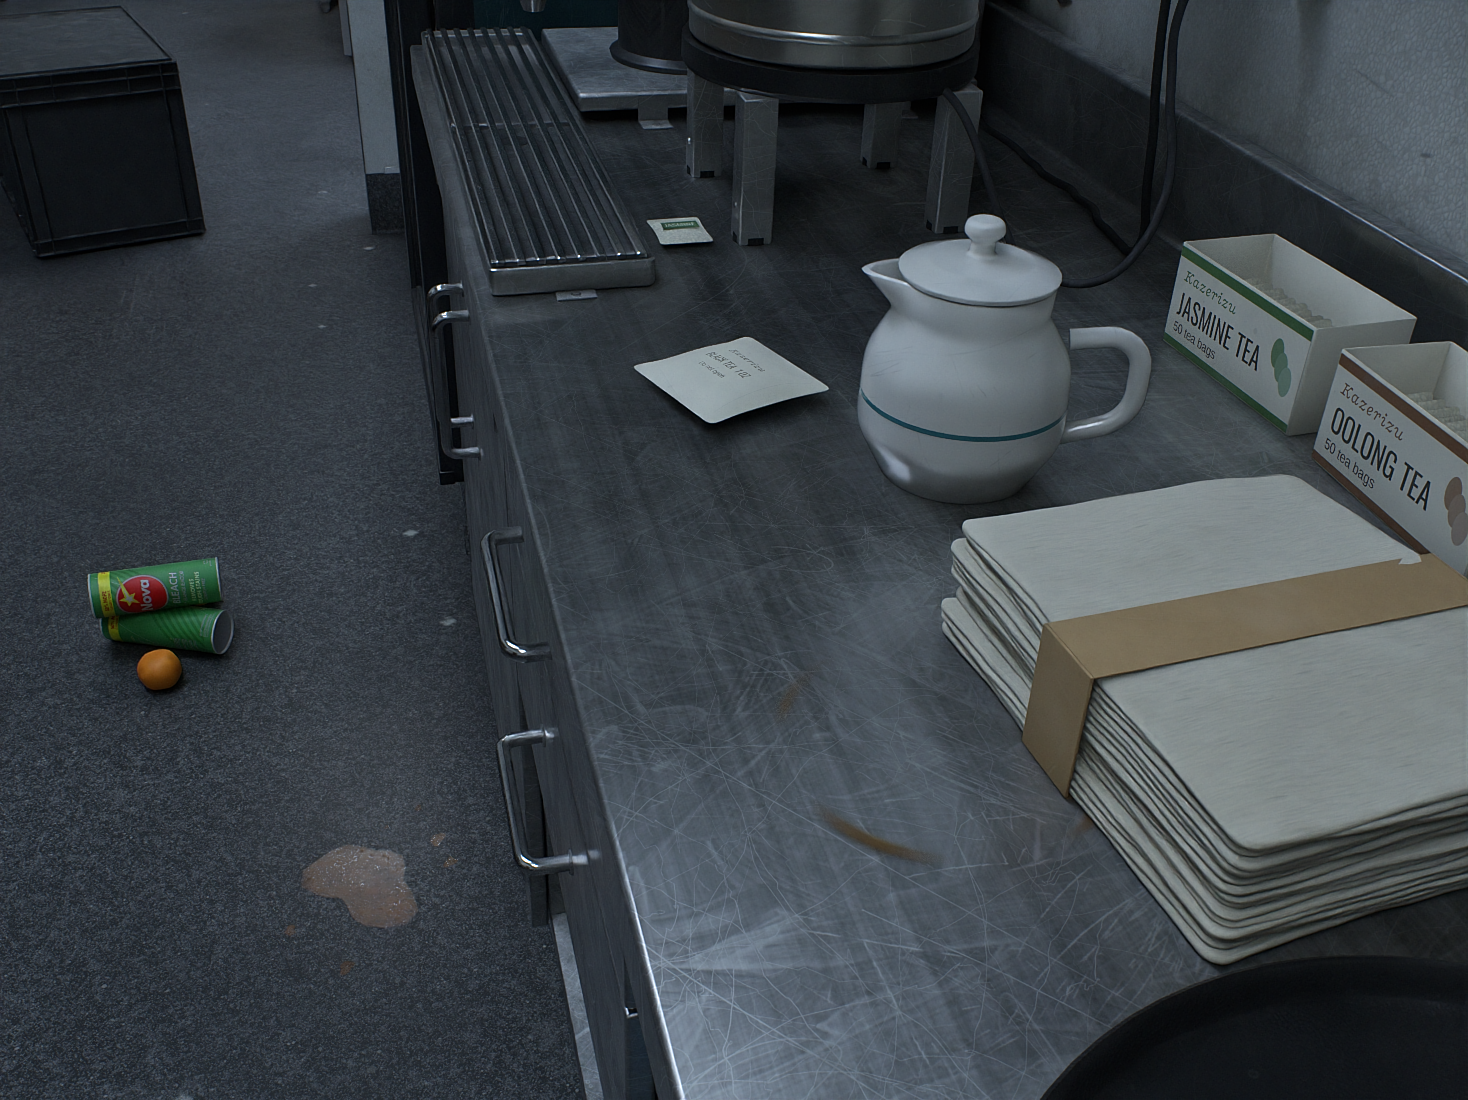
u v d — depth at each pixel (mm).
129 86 3285
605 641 708
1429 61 940
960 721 665
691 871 580
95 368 2915
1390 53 974
